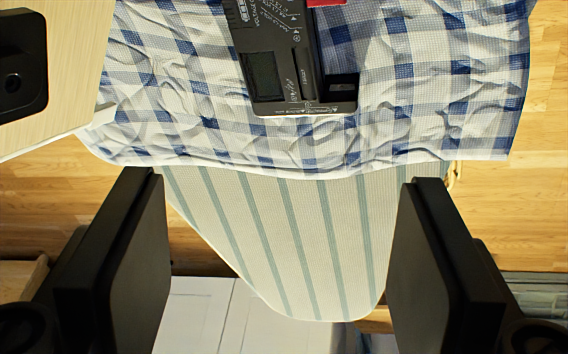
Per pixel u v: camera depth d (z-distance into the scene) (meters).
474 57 0.287
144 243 0.095
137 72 0.329
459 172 1.245
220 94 0.332
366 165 0.358
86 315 0.076
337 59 0.301
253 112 0.307
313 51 0.270
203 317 1.903
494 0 0.262
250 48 0.273
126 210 0.091
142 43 0.312
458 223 0.092
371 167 0.359
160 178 0.106
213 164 0.381
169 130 0.362
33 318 0.074
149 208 0.098
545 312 1.956
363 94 0.317
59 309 0.075
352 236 0.422
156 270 0.106
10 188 1.961
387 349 2.112
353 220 0.407
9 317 0.074
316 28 0.280
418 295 0.094
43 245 2.230
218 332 1.843
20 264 2.206
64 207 2.002
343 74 0.307
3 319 0.073
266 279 0.489
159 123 0.359
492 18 0.269
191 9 0.291
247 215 0.422
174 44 0.310
